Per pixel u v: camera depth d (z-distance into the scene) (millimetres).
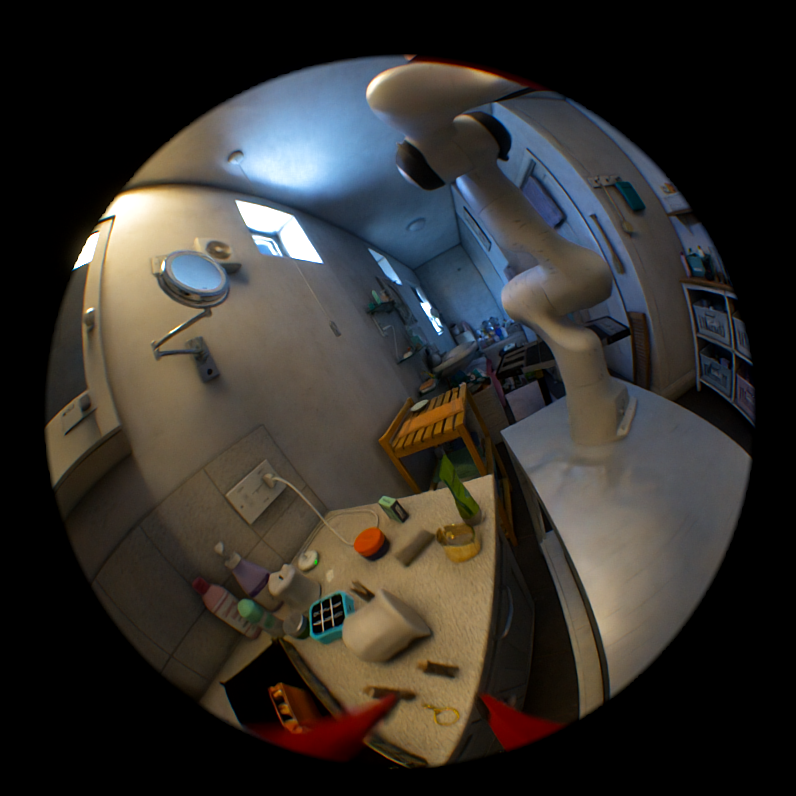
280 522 460
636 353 960
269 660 149
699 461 124
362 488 765
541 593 642
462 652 137
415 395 1505
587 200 600
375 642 147
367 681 129
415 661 145
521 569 817
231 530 349
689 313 478
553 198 955
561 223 1127
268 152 456
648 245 477
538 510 709
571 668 232
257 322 617
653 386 905
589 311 1595
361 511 511
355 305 1273
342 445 769
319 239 1205
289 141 451
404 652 161
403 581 272
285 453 565
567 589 499
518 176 1021
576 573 203
